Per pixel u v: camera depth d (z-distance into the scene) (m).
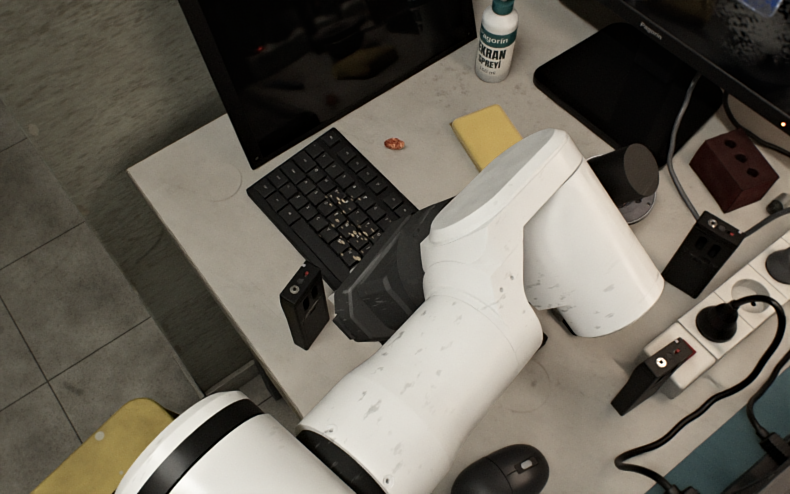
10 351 1.728
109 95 0.863
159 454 0.304
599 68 0.979
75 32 0.776
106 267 1.828
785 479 0.560
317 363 0.804
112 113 0.886
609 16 1.039
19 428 1.641
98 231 1.022
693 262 0.788
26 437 1.632
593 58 0.987
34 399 1.672
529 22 1.036
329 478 0.325
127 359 1.714
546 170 0.425
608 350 0.806
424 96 0.976
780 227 0.875
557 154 0.431
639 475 0.743
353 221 0.863
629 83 0.966
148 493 0.301
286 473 0.311
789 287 0.794
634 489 0.737
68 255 1.846
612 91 0.960
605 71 0.976
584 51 0.993
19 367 1.709
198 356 1.470
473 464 0.727
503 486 0.705
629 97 0.955
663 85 0.964
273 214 0.881
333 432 0.356
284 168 0.901
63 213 1.904
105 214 1.006
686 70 0.975
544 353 0.806
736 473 0.741
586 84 0.966
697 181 0.907
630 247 0.452
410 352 0.384
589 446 0.758
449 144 0.939
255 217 0.892
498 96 0.974
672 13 0.833
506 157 0.467
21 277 1.818
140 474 0.303
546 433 0.765
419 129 0.951
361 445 0.350
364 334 0.587
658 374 0.667
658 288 0.459
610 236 0.444
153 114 0.928
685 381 0.747
